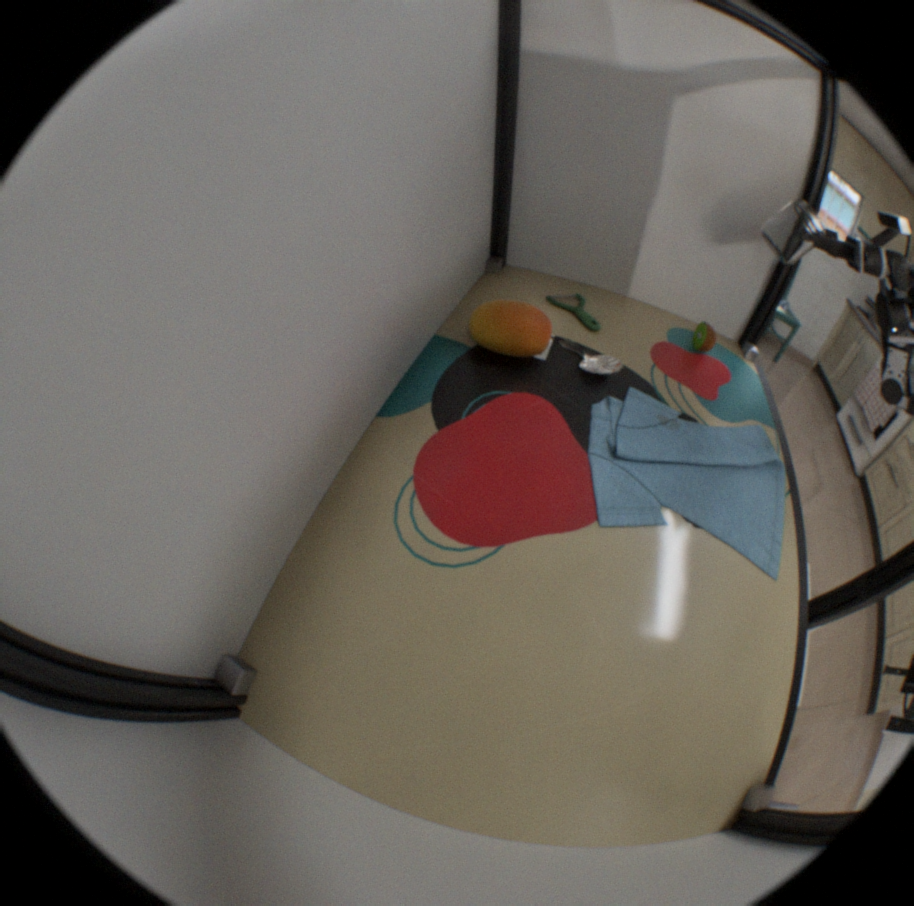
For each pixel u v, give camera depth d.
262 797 0.107
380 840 0.114
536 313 0.413
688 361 0.482
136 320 0.103
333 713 0.219
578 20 0.161
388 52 0.132
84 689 0.058
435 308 0.463
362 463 0.364
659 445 0.370
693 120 0.250
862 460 1.198
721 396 0.438
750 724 0.178
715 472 0.354
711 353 0.503
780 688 0.191
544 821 0.159
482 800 0.176
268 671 0.234
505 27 0.203
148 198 0.074
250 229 0.147
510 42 0.230
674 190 0.378
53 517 0.072
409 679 0.242
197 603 0.186
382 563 0.302
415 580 0.293
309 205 0.180
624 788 0.170
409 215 0.303
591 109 0.318
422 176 0.289
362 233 0.250
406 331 0.404
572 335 0.500
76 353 0.074
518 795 0.178
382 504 0.336
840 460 1.383
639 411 0.397
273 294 0.190
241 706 0.209
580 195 0.466
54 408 0.068
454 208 0.392
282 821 0.093
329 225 0.209
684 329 0.541
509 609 0.278
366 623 0.269
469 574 0.297
